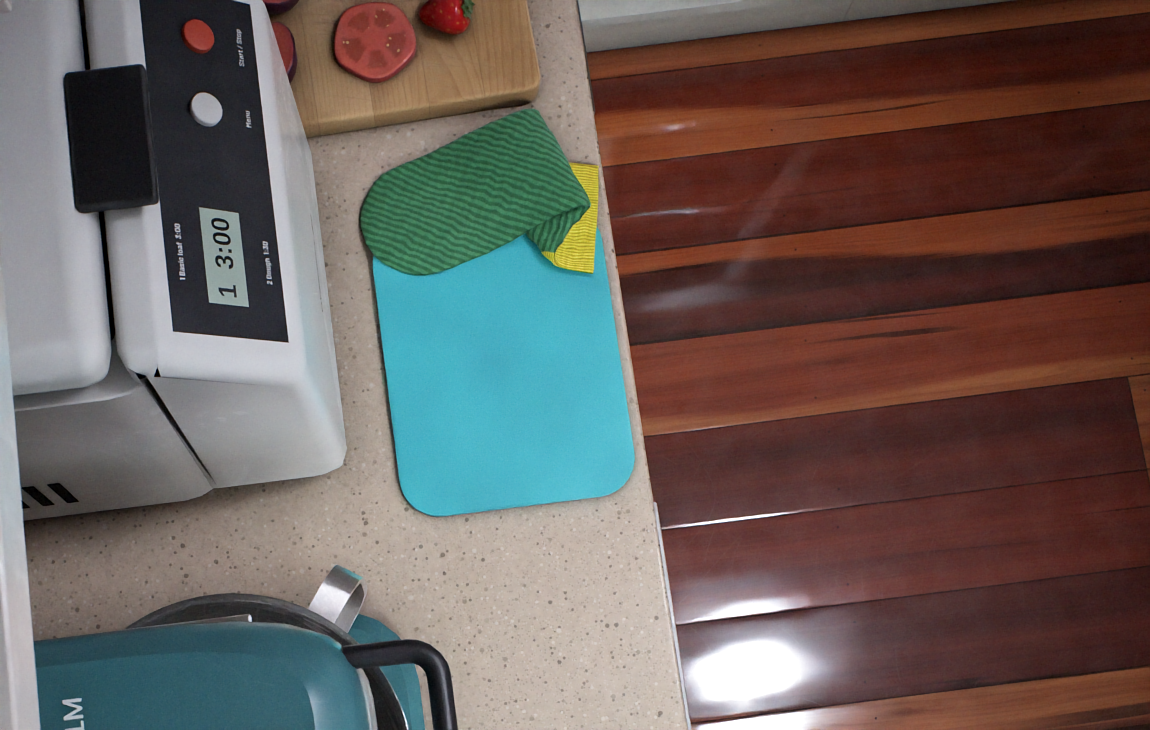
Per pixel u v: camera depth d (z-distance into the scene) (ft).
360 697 2.175
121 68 2.464
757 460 6.378
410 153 3.470
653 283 6.511
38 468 2.891
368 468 3.350
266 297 2.584
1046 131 6.606
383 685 2.658
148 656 2.126
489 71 3.423
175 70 2.576
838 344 6.458
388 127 3.481
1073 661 6.226
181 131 2.557
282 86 2.864
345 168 3.465
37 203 2.427
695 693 6.221
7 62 2.467
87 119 2.450
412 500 3.321
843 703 6.208
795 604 6.277
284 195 2.666
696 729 6.197
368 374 3.385
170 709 2.114
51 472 2.931
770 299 6.494
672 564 6.310
